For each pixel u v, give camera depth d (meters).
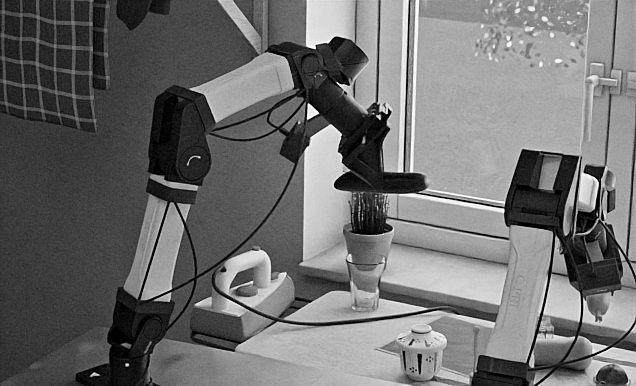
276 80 2.186
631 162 2.704
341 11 2.870
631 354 2.477
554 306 2.643
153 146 2.145
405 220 2.982
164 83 2.943
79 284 3.167
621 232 2.741
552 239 1.962
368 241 2.754
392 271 2.814
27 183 3.181
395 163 2.955
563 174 2.012
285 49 2.210
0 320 3.307
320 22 2.798
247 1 2.805
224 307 2.507
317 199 2.885
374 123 2.291
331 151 2.912
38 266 3.215
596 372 2.392
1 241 3.255
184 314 3.041
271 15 2.785
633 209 2.724
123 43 2.973
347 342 2.493
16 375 2.217
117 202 3.067
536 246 1.975
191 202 2.126
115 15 2.968
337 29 2.865
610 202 2.266
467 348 2.476
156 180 2.126
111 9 2.970
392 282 2.750
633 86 2.654
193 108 2.083
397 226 2.978
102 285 3.135
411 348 2.301
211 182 2.936
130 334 2.118
